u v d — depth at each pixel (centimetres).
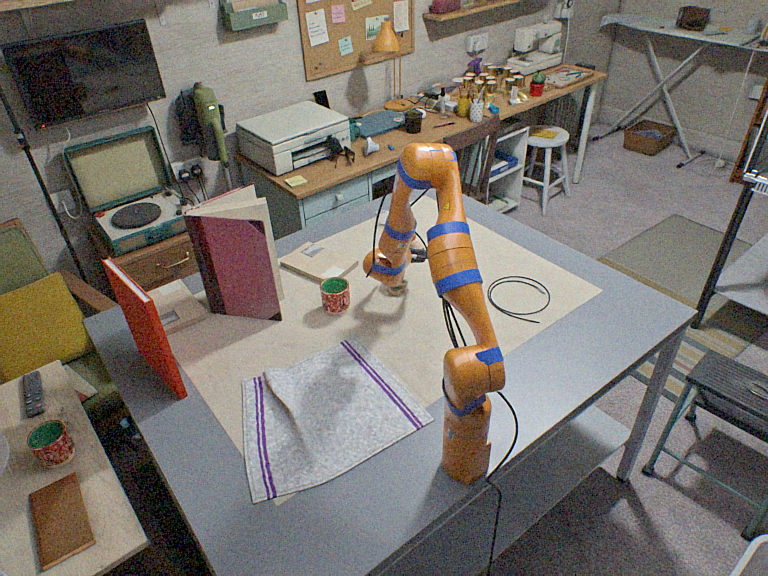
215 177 275.5
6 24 198.2
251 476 120.8
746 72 343.4
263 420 132.8
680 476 205.6
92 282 260.4
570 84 328.1
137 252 225.0
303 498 116.6
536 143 337.9
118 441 226.9
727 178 383.3
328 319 161.5
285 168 251.3
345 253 188.2
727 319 270.8
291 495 117.1
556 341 150.1
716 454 212.2
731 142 398.8
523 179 358.0
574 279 171.1
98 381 202.2
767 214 344.6
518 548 187.1
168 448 128.2
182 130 249.9
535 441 125.8
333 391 139.0
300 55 274.6
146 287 232.1
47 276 217.5
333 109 301.1
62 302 211.6
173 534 196.4
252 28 253.6
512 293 167.1
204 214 146.8
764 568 165.7
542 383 138.6
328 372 144.2
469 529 169.2
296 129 251.6
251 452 125.7
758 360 249.2
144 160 244.6
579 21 399.1
